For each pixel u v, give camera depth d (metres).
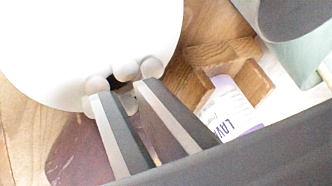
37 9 0.123
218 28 0.334
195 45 0.338
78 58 0.132
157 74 0.148
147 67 0.147
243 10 0.111
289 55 0.241
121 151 0.071
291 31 0.140
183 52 0.324
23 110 0.271
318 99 0.343
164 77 0.357
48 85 0.141
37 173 0.390
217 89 0.337
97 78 0.138
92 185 0.267
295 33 0.140
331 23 0.216
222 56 0.341
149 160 0.068
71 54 0.131
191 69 0.315
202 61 0.325
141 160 0.067
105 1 0.128
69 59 0.132
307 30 0.141
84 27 0.127
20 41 0.129
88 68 0.137
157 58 0.151
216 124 0.329
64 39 0.127
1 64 0.145
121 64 0.135
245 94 0.367
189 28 0.307
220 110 0.328
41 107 0.283
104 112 0.091
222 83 0.342
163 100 0.092
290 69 0.247
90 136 0.261
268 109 0.408
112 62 0.139
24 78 0.141
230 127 0.320
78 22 0.126
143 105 0.102
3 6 0.127
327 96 0.333
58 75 0.136
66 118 0.322
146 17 0.140
